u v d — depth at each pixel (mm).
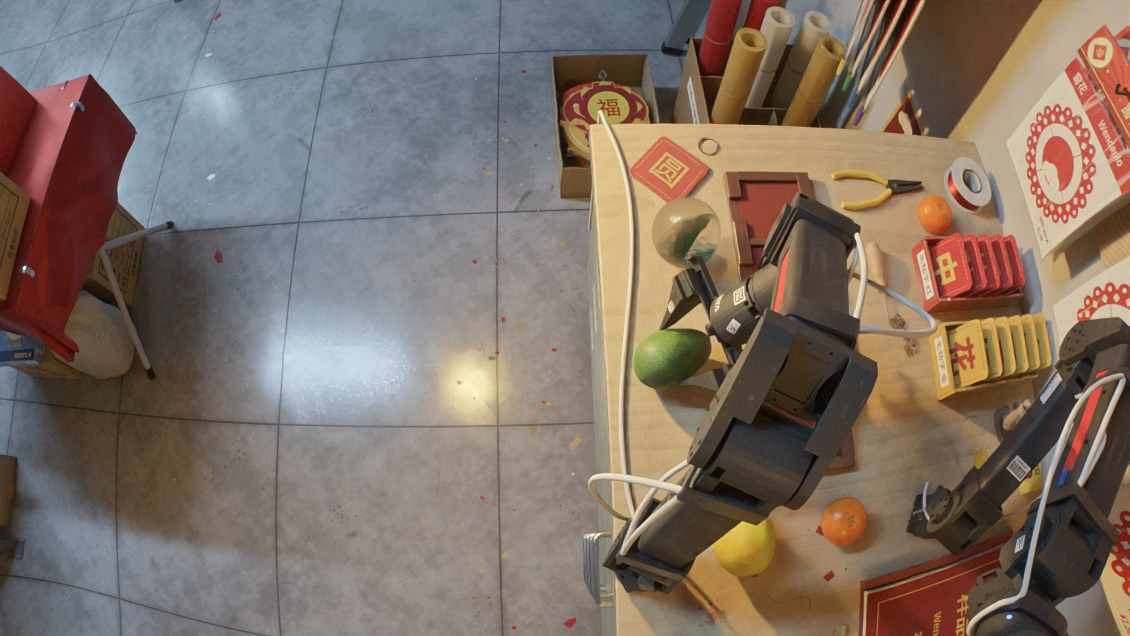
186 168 1937
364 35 2120
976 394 779
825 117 1648
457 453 1609
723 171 908
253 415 1639
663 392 794
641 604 699
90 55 2205
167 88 2080
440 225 1841
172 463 1581
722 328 673
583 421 1637
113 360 1550
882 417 774
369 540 1524
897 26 939
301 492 1566
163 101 2056
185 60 2129
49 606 1379
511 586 1485
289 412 1644
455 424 1636
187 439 1609
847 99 1492
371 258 1806
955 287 781
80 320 1426
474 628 1444
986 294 800
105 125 1281
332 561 1501
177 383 1669
